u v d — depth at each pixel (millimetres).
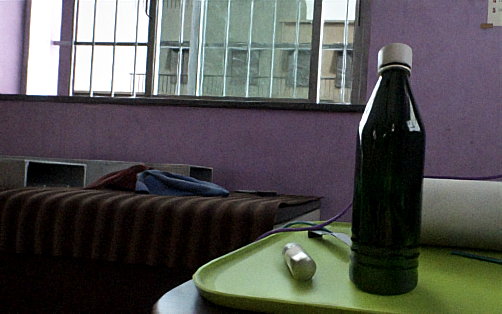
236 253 247
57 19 1241
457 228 319
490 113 874
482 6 877
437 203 322
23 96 984
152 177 527
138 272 466
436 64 888
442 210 319
